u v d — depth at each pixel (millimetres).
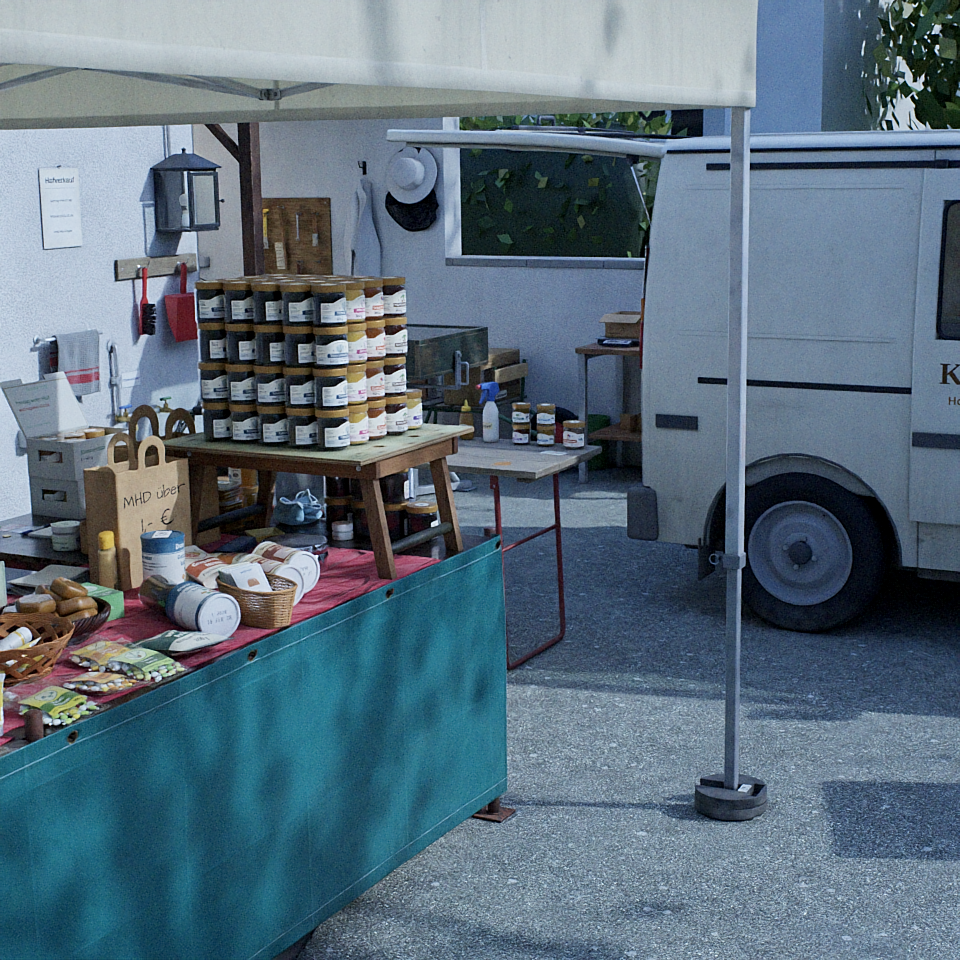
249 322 4034
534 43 3103
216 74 2267
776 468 6196
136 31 2116
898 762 4909
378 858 3918
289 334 3917
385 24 2638
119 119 5203
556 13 3177
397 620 3911
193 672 3220
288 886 3586
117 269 6767
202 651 3374
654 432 6361
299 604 3723
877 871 4167
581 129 7185
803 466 6144
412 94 4696
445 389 9514
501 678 4396
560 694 5580
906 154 5802
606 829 4453
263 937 3515
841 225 5916
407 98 4706
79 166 6544
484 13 2925
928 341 5759
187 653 3302
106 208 6702
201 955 3323
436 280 10080
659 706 5442
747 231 4281
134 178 6839
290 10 2407
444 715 4158
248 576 3584
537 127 7162
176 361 7173
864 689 5582
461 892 4084
